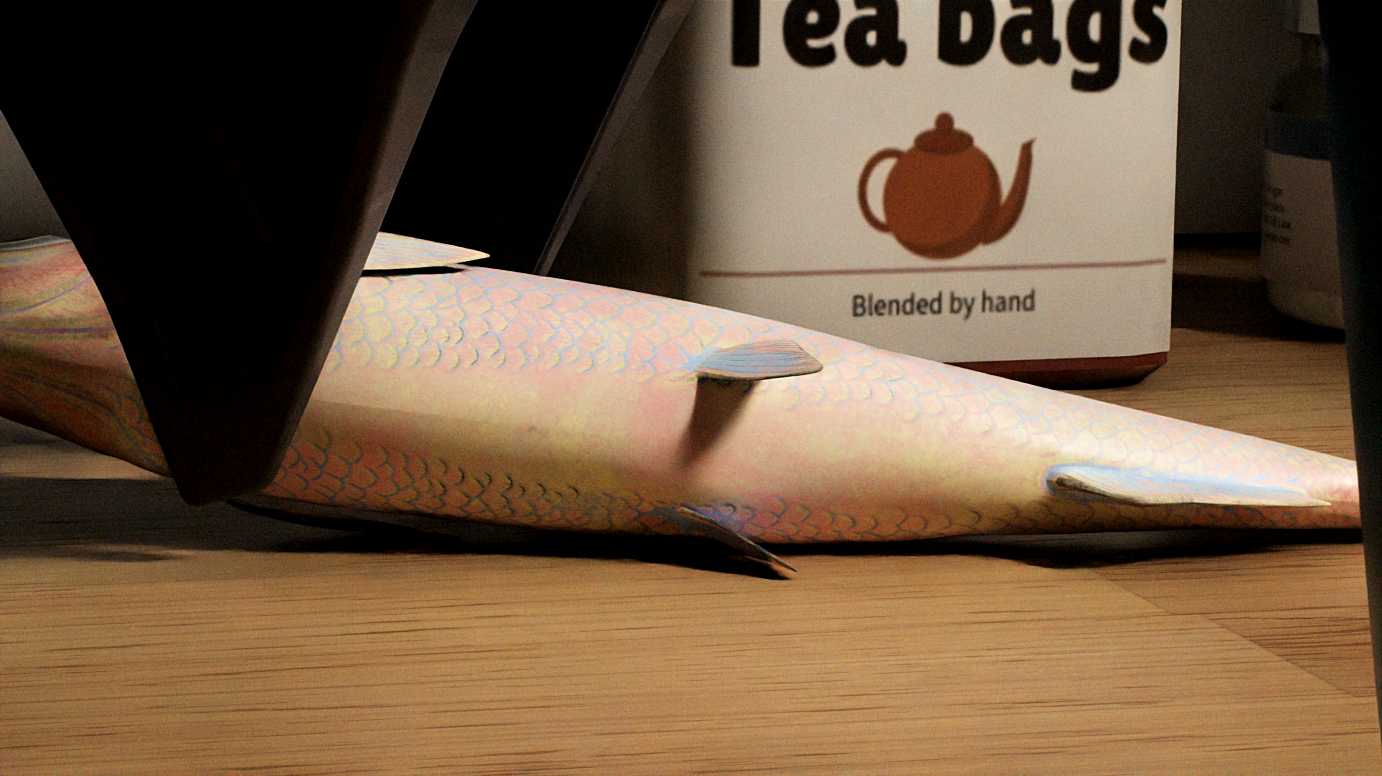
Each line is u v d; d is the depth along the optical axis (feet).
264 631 1.330
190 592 1.398
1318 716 1.221
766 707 1.222
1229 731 1.198
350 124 1.387
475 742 1.170
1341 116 0.752
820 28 1.861
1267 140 2.219
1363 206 0.746
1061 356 1.933
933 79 1.886
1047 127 1.911
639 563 1.465
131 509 1.569
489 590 1.408
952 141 1.894
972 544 1.514
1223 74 2.662
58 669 1.266
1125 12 1.916
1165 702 1.238
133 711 1.207
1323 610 1.392
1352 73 0.743
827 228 1.879
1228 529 1.555
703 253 1.869
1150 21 1.924
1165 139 1.944
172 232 1.425
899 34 1.876
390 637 1.323
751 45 1.851
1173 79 1.943
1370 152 0.740
